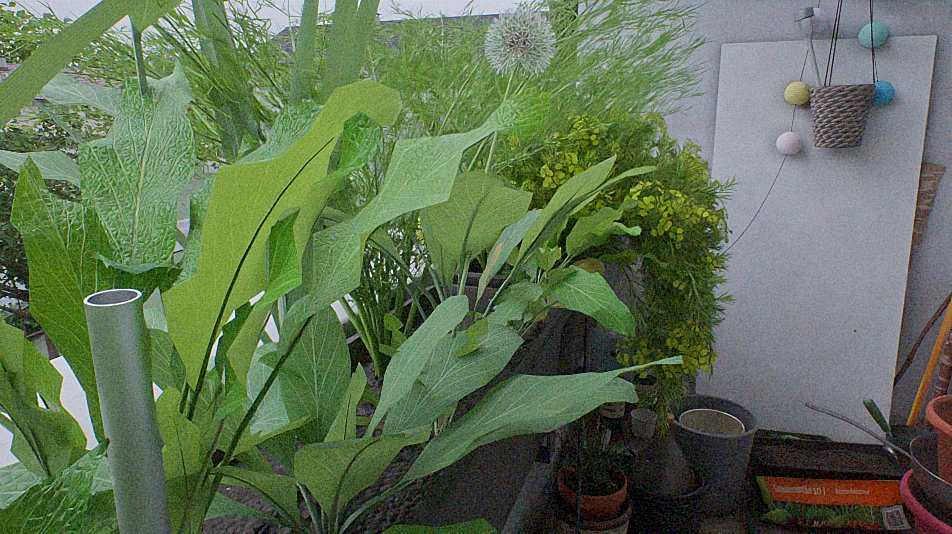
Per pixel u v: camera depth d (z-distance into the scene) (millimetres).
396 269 529
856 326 2116
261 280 238
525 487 1575
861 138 1945
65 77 340
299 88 391
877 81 1969
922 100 1972
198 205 279
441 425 463
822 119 1955
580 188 426
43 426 192
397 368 358
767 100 2114
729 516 1794
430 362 413
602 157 920
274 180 202
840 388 2158
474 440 324
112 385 178
